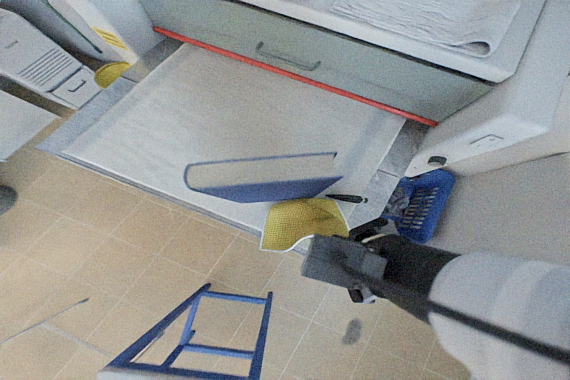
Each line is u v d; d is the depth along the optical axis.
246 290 1.114
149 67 0.519
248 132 0.475
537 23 0.352
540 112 0.290
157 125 0.472
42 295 1.066
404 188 1.321
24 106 1.171
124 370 0.481
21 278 1.084
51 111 1.377
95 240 1.154
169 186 0.432
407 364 1.047
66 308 0.977
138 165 0.443
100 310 1.058
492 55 0.325
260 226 0.416
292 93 0.512
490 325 0.077
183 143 0.461
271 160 0.211
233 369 1.010
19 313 1.039
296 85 0.520
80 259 1.123
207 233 1.191
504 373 0.090
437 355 1.064
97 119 0.469
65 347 1.006
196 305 0.968
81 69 1.275
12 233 1.146
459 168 1.088
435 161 0.434
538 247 0.618
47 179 1.243
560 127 0.647
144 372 0.483
